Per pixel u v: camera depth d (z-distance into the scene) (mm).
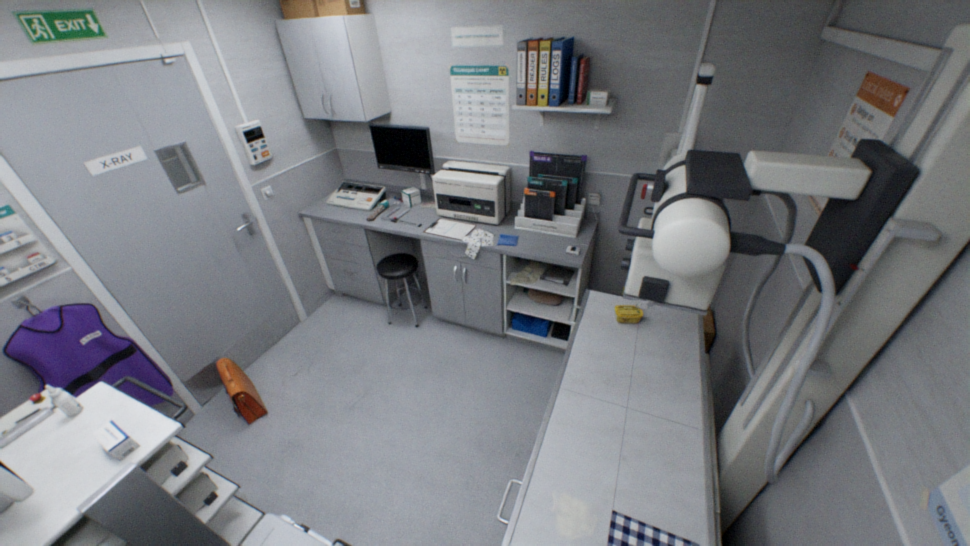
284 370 2864
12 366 1711
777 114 1961
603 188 2549
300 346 3065
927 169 716
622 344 1843
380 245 3100
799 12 1719
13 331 1693
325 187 3250
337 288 3466
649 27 1971
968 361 721
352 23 2349
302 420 2501
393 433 2393
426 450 2290
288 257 3039
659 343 1836
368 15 2457
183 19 2059
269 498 2100
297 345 3076
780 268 1698
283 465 2254
